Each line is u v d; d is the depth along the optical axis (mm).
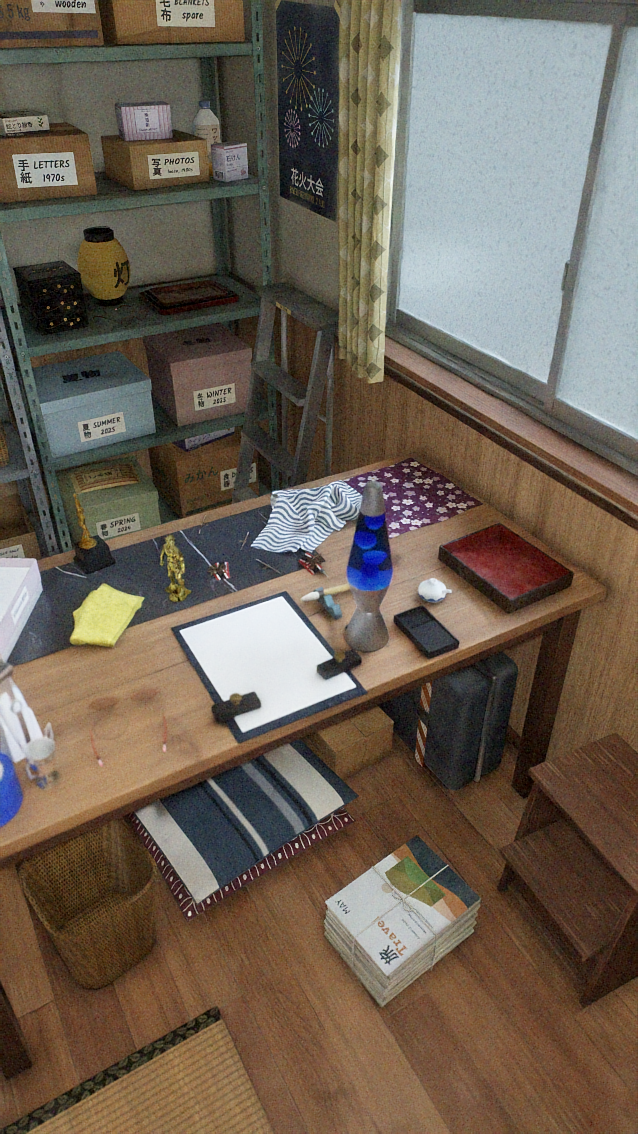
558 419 1960
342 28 1972
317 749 2295
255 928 1932
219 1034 1739
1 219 2290
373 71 1912
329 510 2014
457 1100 1645
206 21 2319
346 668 1592
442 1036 1741
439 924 1792
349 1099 1645
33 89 2522
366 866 2066
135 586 1823
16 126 2298
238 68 2628
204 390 2930
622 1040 1738
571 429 1920
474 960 1873
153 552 1931
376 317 2215
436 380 2186
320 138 2332
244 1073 1679
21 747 1415
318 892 2008
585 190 1686
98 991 1816
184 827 2016
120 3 2203
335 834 2142
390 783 2276
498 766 2327
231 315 2791
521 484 2005
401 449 2441
